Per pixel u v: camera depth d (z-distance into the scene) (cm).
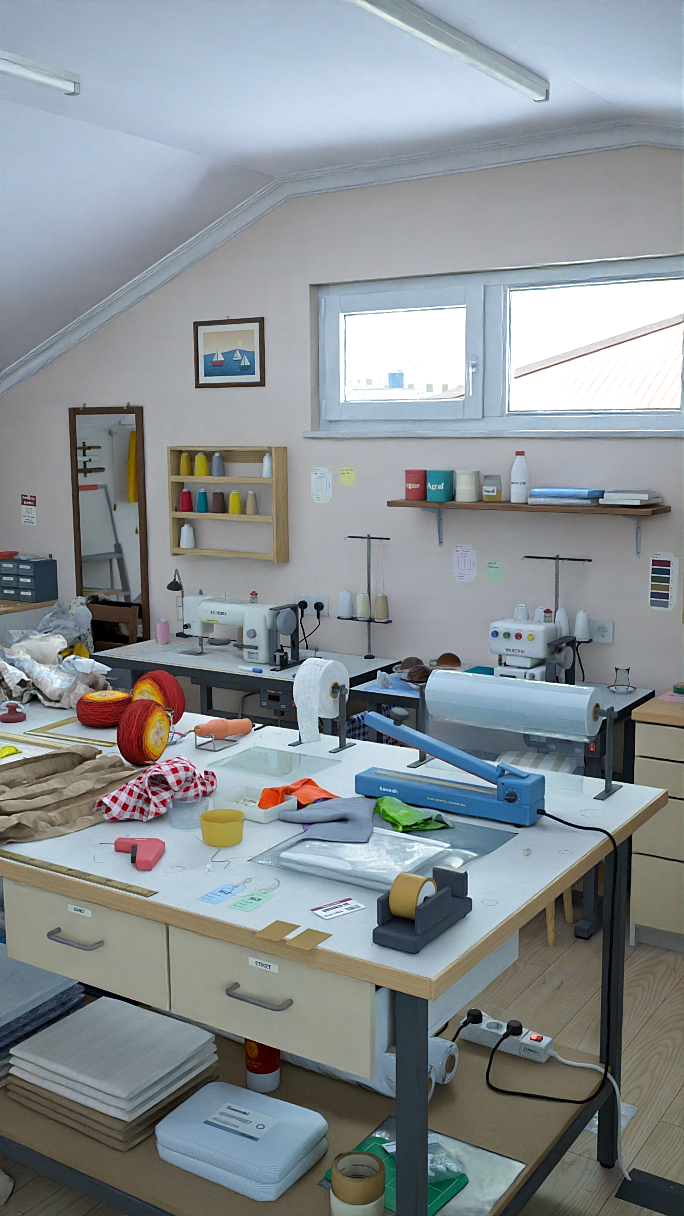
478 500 457.5
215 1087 254.5
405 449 476.9
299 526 510.0
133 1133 244.7
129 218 472.8
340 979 190.0
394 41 317.9
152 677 322.1
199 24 301.6
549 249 433.4
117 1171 237.3
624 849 267.1
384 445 481.9
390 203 466.0
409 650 488.3
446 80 354.5
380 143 430.8
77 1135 249.4
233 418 521.5
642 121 399.9
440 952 187.4
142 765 291.4
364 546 493.4
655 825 384.8
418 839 230.5
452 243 453.9
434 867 203.2
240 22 300.8
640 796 264.1
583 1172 277.4
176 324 531.9
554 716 265.7
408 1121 192.4
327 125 403.9
